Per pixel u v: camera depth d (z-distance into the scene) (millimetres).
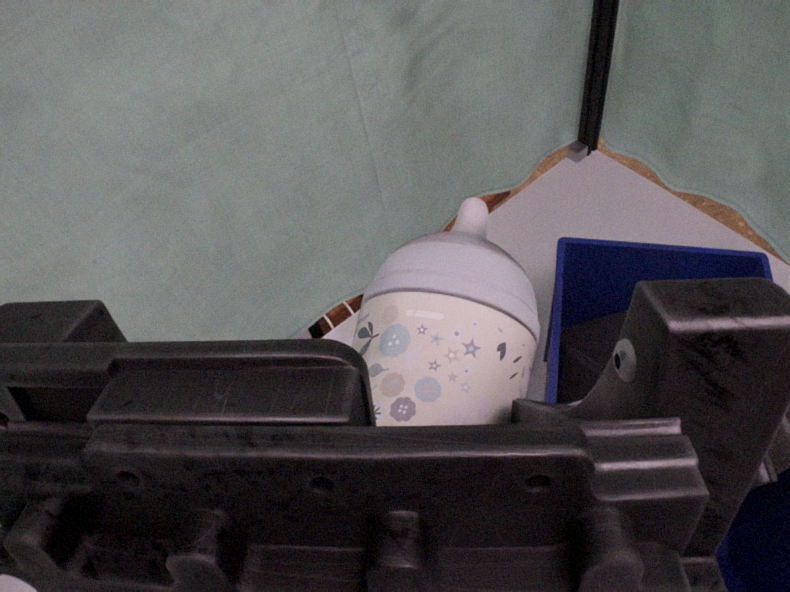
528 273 585
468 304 182
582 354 437
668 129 591
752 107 496
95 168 328
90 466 51
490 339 180
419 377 172
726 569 372
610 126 657
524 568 52
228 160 399
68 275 354
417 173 532
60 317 71
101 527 57
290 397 56
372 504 51
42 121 288
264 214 453
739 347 61
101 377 60
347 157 459
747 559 357
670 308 63
